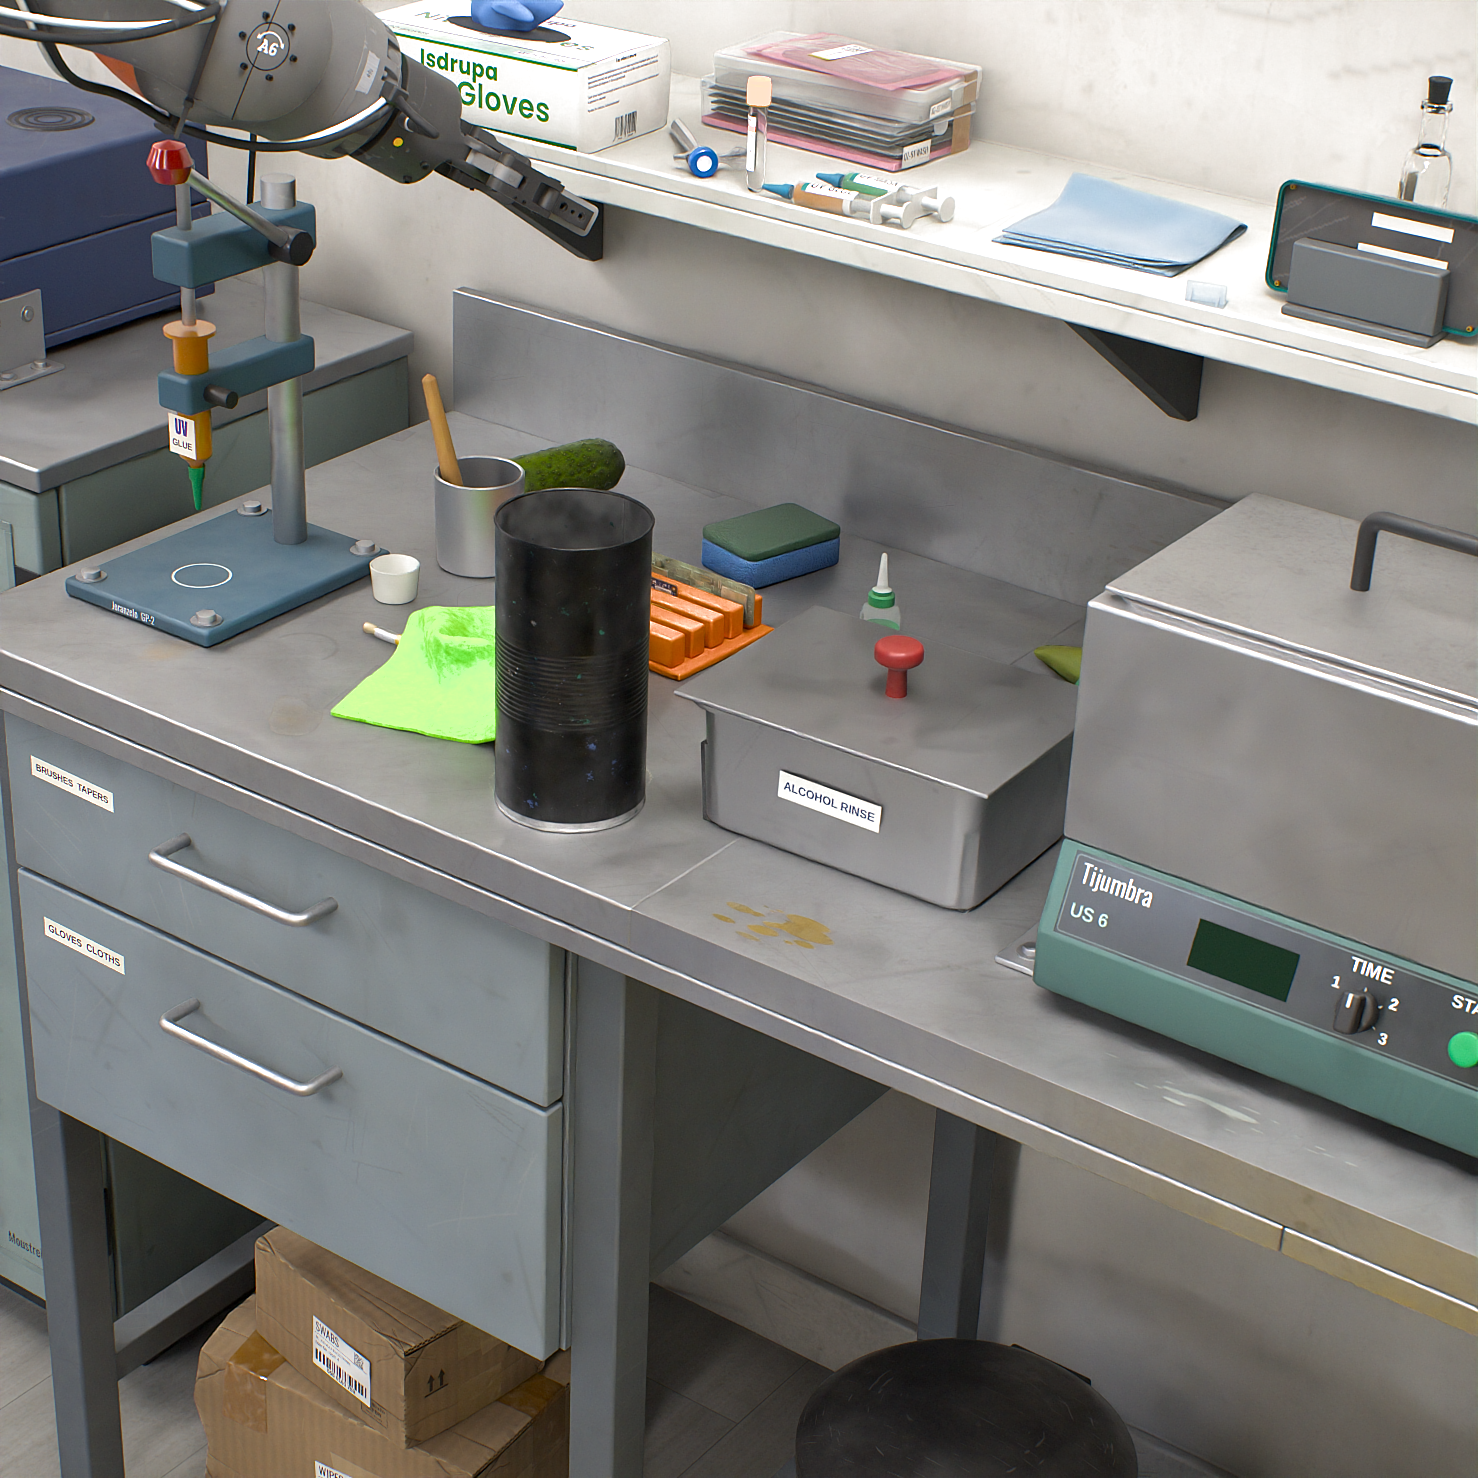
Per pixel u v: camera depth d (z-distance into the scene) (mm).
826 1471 2051
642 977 1789
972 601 2210
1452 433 2017
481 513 2183
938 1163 2426
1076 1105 1620
